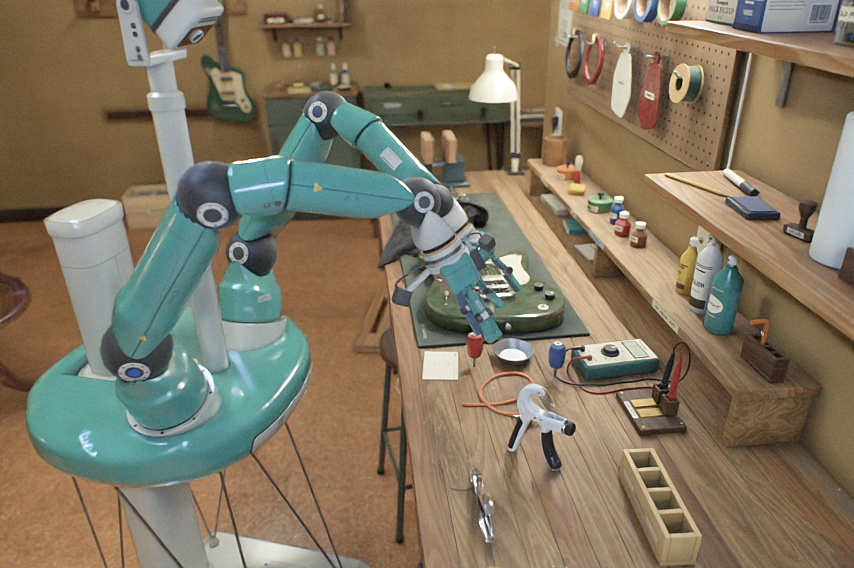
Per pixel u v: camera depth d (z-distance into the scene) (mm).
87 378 1269
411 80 4587
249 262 1352
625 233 1683
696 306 1320
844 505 1032
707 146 1375
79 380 1264
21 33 4175
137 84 4390
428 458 1138
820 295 818
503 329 1490
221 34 4161
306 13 4316
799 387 1097
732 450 1149
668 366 1212
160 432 1111
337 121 1268
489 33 4508
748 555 948
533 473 1103
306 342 1410
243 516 2197
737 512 1022
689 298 1384
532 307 1517
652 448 1070
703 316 1314
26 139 4465
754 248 950
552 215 2199
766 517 1012
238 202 856
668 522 954
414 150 4815
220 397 1194
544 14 4494
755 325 1281
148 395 1058
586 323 1551
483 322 996
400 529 2065
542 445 1096
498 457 1139
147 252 916
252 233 1340
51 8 4132
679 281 1394
